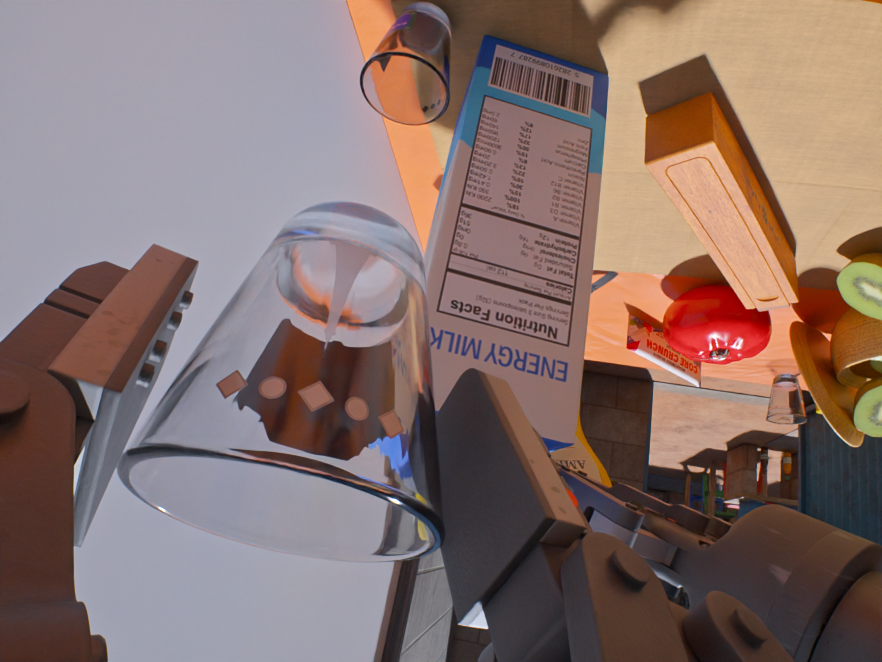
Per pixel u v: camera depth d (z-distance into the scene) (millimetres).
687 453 4801
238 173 229
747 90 295
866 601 154
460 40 312
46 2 126
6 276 130
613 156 374
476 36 307
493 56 297
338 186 334
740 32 262
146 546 198
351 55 324
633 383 3257
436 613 1939
